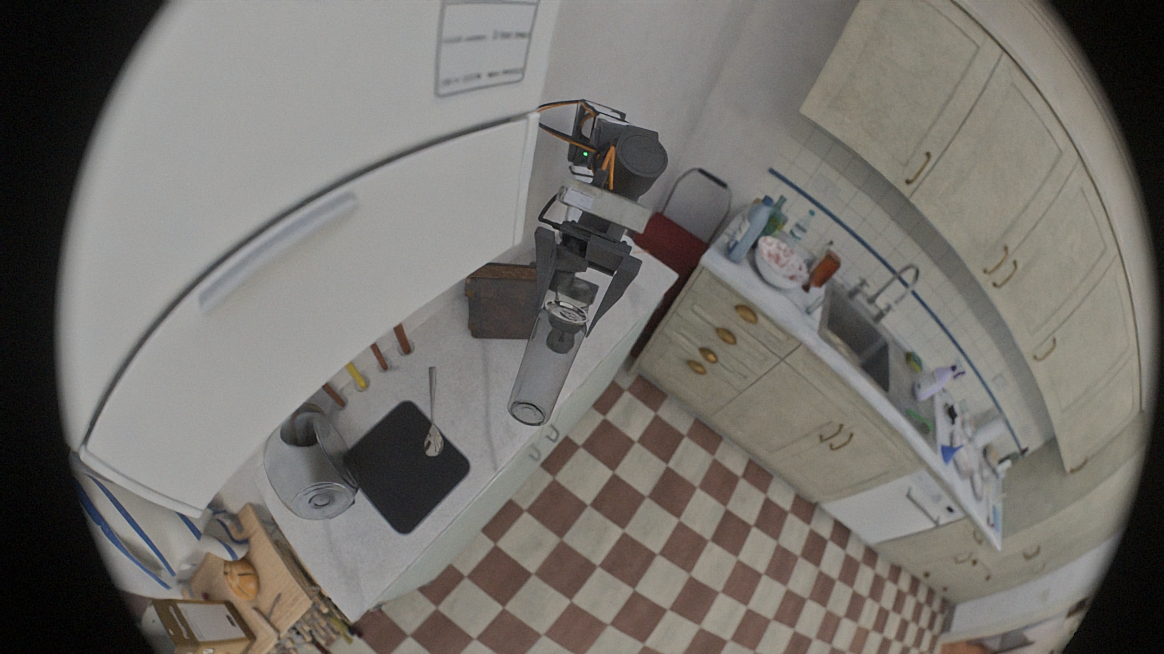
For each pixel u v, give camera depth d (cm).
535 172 72.3
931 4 29.6
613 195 30.1
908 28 41.7
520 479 107.3
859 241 120.6
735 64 107.2
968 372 107.5
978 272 68.1
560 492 139.7
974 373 104.8
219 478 11.1
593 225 35.3
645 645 105.9
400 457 54.5
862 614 123.3
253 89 5.4
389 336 64.2
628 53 64.2
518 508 130.6
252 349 12.0
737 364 132.9
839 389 108.3
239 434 12.5
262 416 14.2
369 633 77.1
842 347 134.8
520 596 108.8
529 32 14.9
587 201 30.5
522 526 126.6
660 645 106.8
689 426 175.5
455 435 60.7
